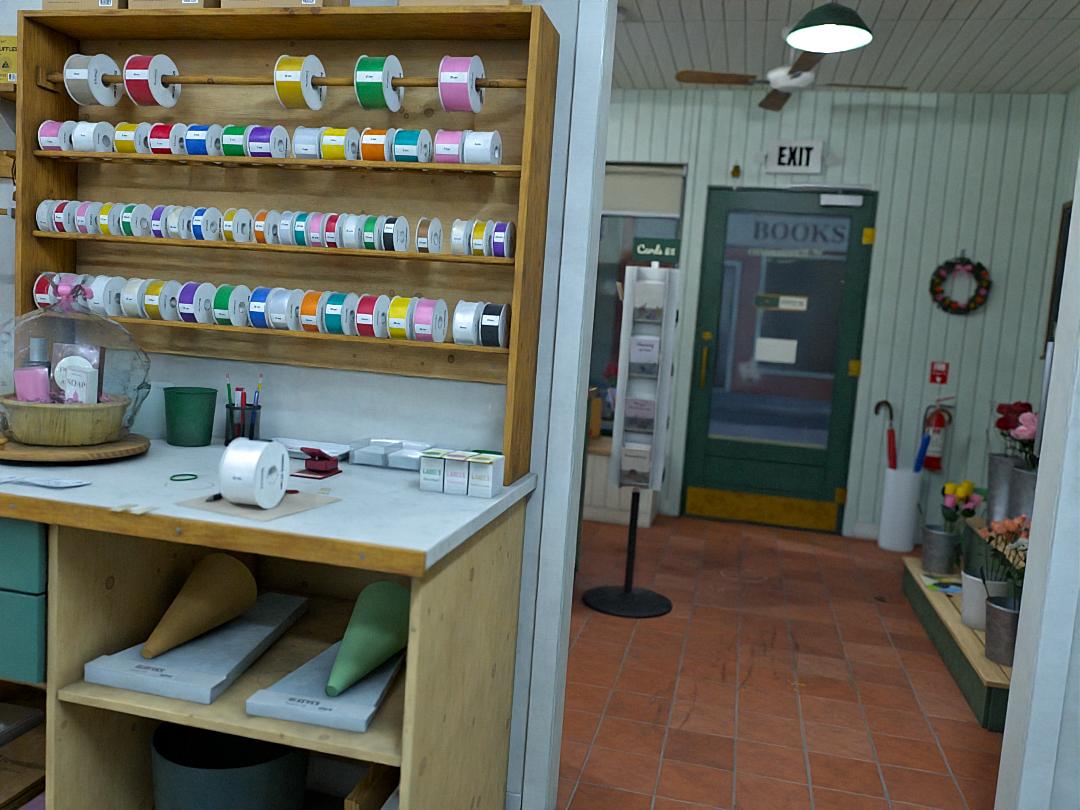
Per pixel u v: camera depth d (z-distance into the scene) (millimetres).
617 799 2278
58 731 1566
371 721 1520
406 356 2051
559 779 2356
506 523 1852
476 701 1749
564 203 1951
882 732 2773
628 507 5299
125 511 1424
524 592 2049
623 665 3164
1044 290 5025
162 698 1550
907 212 5204
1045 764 1802
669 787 2355
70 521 1449
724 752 2570
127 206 2049
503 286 1983
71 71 2016
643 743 2591
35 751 1991
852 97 5220
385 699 1608
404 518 1503
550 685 2036
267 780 1667
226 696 1575
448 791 1615
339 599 2125
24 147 2050
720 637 3518
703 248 5492
